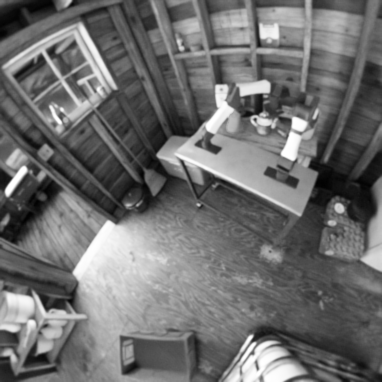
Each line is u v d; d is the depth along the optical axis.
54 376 0.956
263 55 1.055
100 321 1.350
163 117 2.130
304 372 0.334
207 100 1.790
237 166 0.956
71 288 1.591
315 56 0.819
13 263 0.961
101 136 1.575
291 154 0.687
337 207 1.190
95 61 1.178
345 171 1.424
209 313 1.220
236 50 1.030
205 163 1.033
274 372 0.400
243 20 0.874
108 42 1.199
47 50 1.888
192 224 1.743
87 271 1.725
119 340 1.016
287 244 1.359
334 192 1.302
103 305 1.450
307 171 0.808
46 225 2.418
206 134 0.988
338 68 0.774
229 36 1.048
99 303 1.470
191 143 1.177
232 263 1.417
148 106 1.994
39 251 2.125
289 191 0.780
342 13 0.454
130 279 1.562
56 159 1.276
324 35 0.651
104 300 1.481
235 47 1.048
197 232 1.679
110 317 1.362
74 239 2.056
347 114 0.905
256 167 0.916
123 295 1.477
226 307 1.215
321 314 0.930
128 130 1.882
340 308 0.888
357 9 0.376
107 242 1.888
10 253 1.024
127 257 1.713
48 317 0.958
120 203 1.967
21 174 2.212
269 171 0.867
